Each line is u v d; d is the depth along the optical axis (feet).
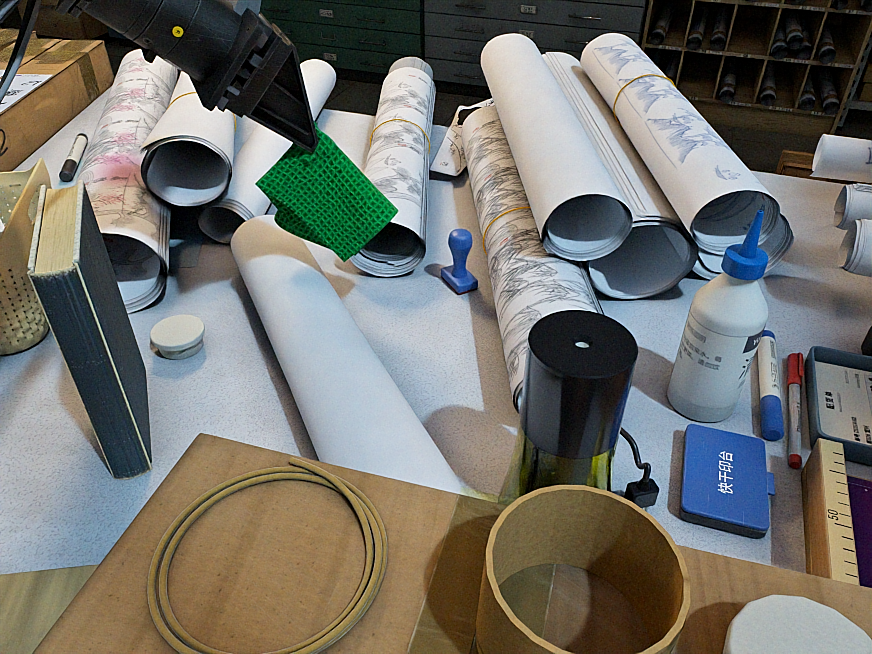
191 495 0.988
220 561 0.904
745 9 10.861
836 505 1.613
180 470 1.024
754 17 10.880
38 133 3.479
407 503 0.976
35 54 3.888
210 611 0.849
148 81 3.497
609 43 3.200
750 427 1.998
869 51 9.381
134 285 2.503
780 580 0.885
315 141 1.979
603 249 2.219
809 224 2.913
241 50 1.625
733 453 1.854
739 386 1.938
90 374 1.622
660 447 1.938
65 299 1.495
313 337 1.958
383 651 0.810
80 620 0.841
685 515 1.726
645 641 0.820
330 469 1.027
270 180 2.007
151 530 0.941
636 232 2.757
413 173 2.800
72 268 1.470
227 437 1.963
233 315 2.410
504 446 1.939
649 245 2.658
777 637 0.749
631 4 9.424
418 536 0.933
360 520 0.940
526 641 0.674
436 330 2.347
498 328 2.356
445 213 2.980
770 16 10.139
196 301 2.474
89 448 1.930
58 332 1.541
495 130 3.031
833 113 9.443
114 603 0.858
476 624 0.822
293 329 2.015
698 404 1.972
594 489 0.808
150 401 2.076
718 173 2.156
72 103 3.778
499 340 2.306
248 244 2.417
